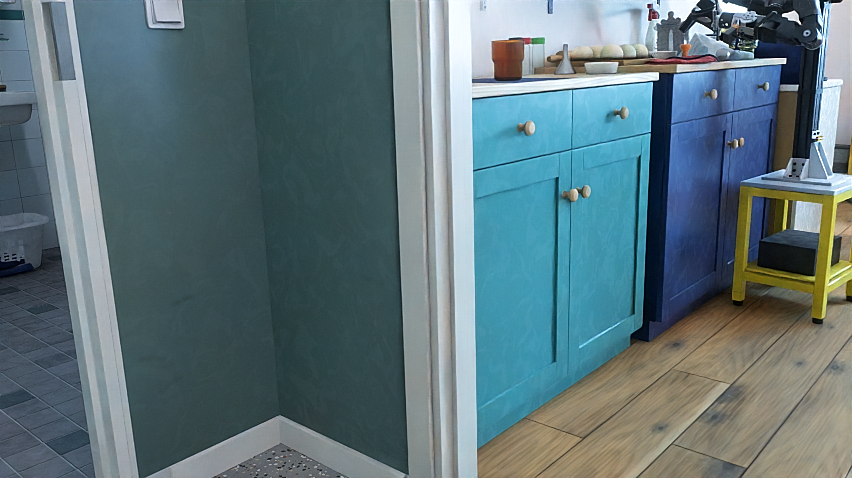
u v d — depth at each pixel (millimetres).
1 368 2371
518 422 1912
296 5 1498
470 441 1550
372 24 1367
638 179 2189
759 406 1957
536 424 1899
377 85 1390
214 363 1677
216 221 1630
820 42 2342
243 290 1710
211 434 1697
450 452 1500
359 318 1563
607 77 1920
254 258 1722
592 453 1752
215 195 1619
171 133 1519
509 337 1770
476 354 1660
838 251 2696
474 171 1562
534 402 1967
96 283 1442
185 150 1549
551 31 2550
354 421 1646
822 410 1924
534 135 1719
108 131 1419
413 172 1357
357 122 1447
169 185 1532
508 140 1641
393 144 1393
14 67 3712
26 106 3410
